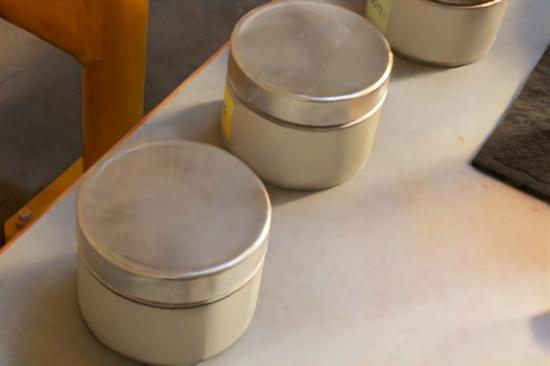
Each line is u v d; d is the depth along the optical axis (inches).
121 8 49.02
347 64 19.20
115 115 53.79
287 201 19.81
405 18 22.51
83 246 15.96
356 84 18.84
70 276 18.00
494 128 21.94
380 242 19.37
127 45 50.74
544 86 22.86
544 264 19.47
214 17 78.01
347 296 18.40
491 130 21.89
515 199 20.56
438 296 18.64
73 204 19.13
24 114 68.58
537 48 24.04
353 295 18.43
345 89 18.71
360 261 18.99
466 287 18.86
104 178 16.54
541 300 18.86
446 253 19.37
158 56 74.18
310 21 19.96
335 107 18.55
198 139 20.68
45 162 65.84
